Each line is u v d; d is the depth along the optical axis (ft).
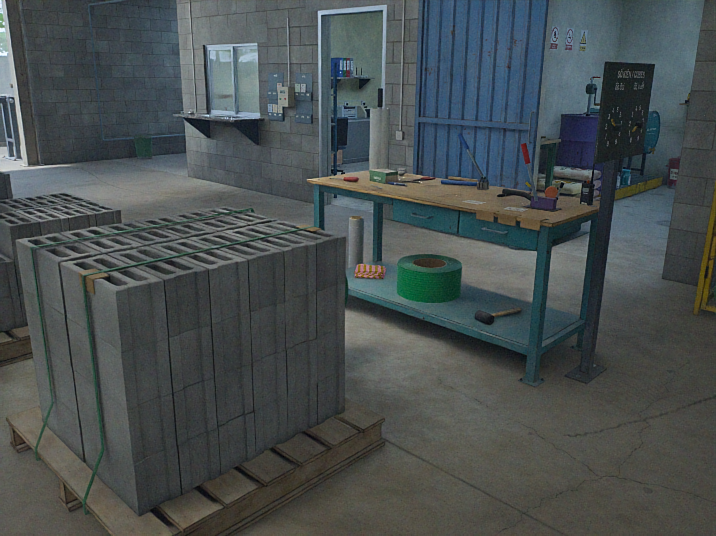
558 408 9.604
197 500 6.797
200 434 6.918
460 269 12.444
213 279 6.597
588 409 9.584
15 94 32.565
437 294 12.225
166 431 6.568
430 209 11.139
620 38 29.940
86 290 6.316
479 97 18.384
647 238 19.832
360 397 9.868
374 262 14.878
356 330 12.452
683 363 11.165
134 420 6.265
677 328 12.724
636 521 7.176
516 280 15.610
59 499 7.390
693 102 14.576
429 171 20.196
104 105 35.578
